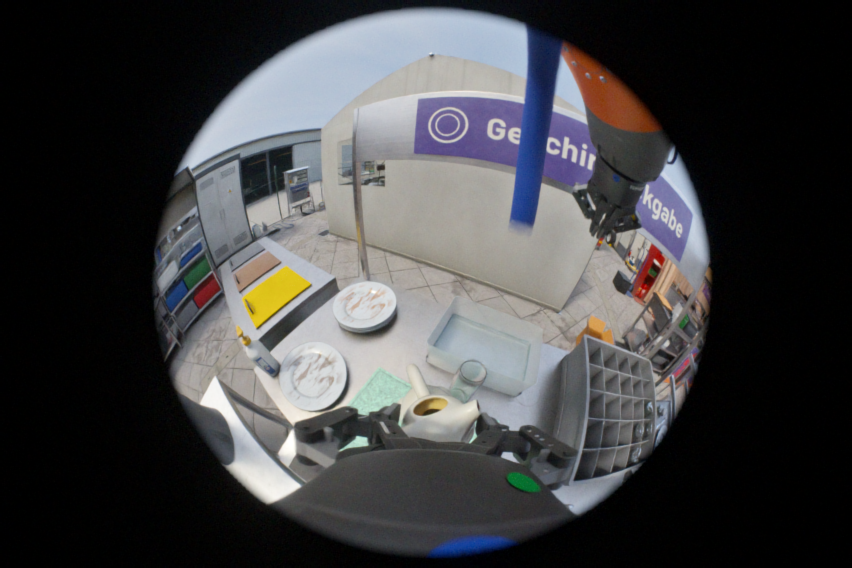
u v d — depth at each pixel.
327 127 1.884
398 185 2.056
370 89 1.315
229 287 0.631
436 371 0.524
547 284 1.867
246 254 0.911
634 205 0.104
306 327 0.589
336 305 0.641
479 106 0.281
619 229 0.166
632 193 0.091
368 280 0.843
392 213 2.330
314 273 0.806
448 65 0.881
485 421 0.107
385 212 2.370
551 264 1.725
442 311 0.727
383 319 0.613
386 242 2.672
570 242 1.496
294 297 0.659
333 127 1.858
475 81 0.952
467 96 0.274
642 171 0.054
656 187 0.134
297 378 0.420
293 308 0.614
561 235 1.513
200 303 1.084
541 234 1.615
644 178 0.060
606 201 0.147
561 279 1.747
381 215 2.428
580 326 1.790
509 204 1.623
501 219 1.752
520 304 2.063
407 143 0.417
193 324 0.932
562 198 1.317
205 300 1.192
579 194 0.181
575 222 1.366
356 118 0.409
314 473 0.431
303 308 0.676
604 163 0.100
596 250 4.212
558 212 1.410
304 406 0.347
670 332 0.216
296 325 0.656
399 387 0.468
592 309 2.046
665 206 0.133
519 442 0.077
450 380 0.501
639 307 2.121
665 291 1.492
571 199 1.273
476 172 1.592
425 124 0.362
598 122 0.060
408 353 0.567
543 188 1.363
